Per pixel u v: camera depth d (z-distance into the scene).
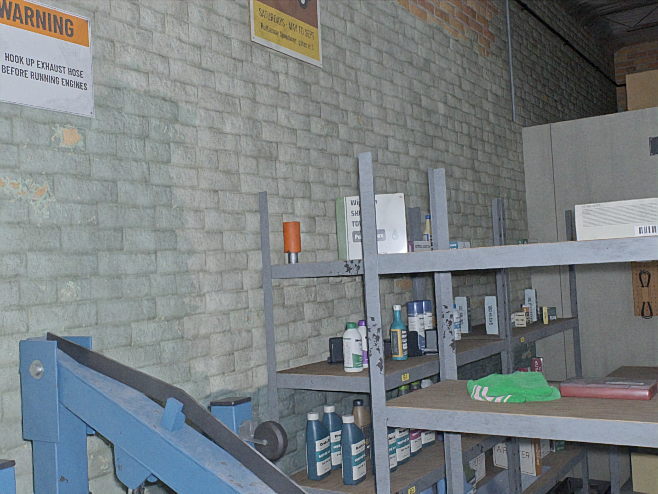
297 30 2.872
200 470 1.290
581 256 1.564
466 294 4.129
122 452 1.415
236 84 2.549
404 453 2.706
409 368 2.512
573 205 4.950
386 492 1.820
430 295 3.742
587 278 4.898
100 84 2.052
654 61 7.748
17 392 1.779
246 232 2.545
